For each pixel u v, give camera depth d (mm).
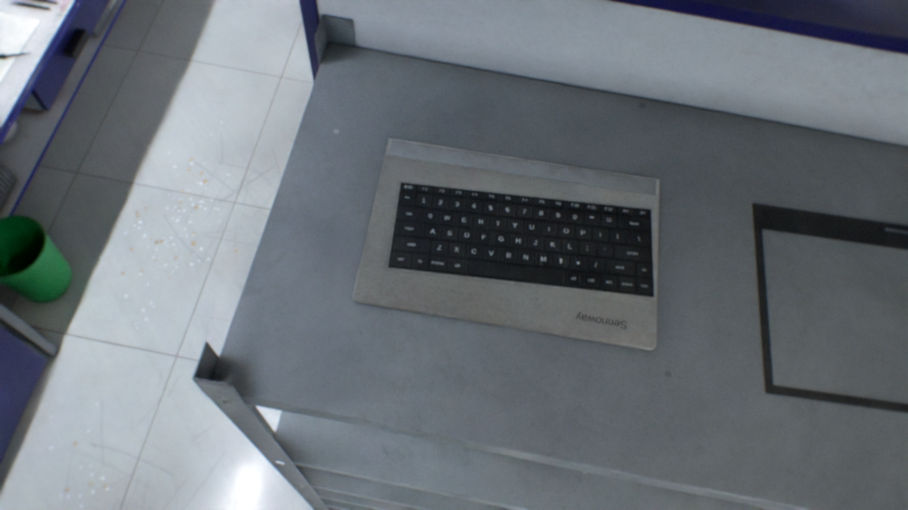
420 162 771
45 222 2526
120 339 2350
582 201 758
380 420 649
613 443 650
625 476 648
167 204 2580
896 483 646
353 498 1229
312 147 777
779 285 730
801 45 721
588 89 831
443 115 805
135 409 2253
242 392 655
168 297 2422
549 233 735
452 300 701
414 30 805
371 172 767
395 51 842
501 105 815
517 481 943
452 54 828
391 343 682
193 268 2474
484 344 686
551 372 677
